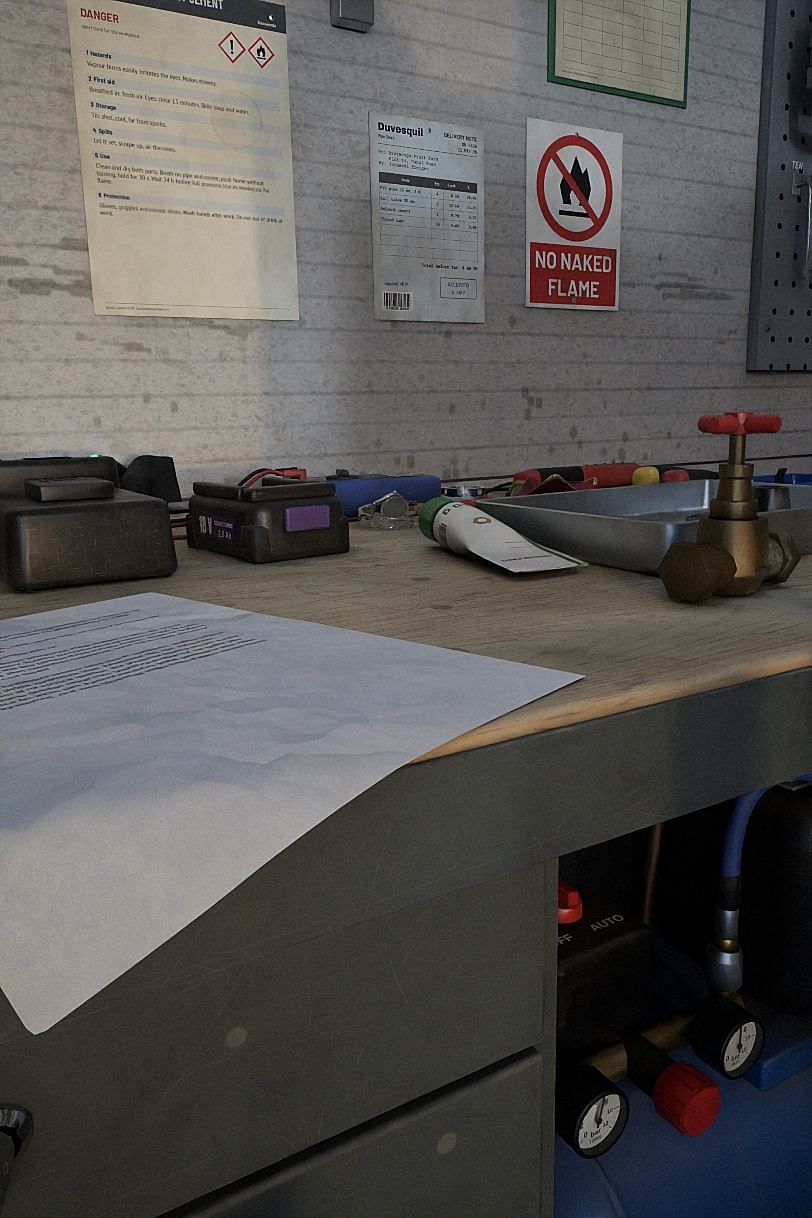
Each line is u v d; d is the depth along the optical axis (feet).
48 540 1.721
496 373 3.630
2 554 1.757
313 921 0.873
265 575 1.856
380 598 1.604
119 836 0.752
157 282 2.908
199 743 0.912
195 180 2.914
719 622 1.373
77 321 2.817
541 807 0.998
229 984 0.963
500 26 3.376
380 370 3.369
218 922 0.821
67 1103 0.894
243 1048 0.985
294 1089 1.029
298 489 2.051
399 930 1.066
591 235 3.739
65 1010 0.666
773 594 1.561
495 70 3.397
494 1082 1.189
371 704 1.019
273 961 0.985
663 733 1.077
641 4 3.658
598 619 1.411
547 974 1.298
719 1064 1.934
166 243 2.902
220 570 1.927
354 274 3.252
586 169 3.670
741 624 1.358
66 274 2.778
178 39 2.816
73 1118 0.900
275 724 0.962
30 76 2.640
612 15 3.597
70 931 0.695
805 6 4.044
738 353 4.298
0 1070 0.854
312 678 1.123
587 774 1.025
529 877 1.157
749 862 2.200
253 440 3.168
